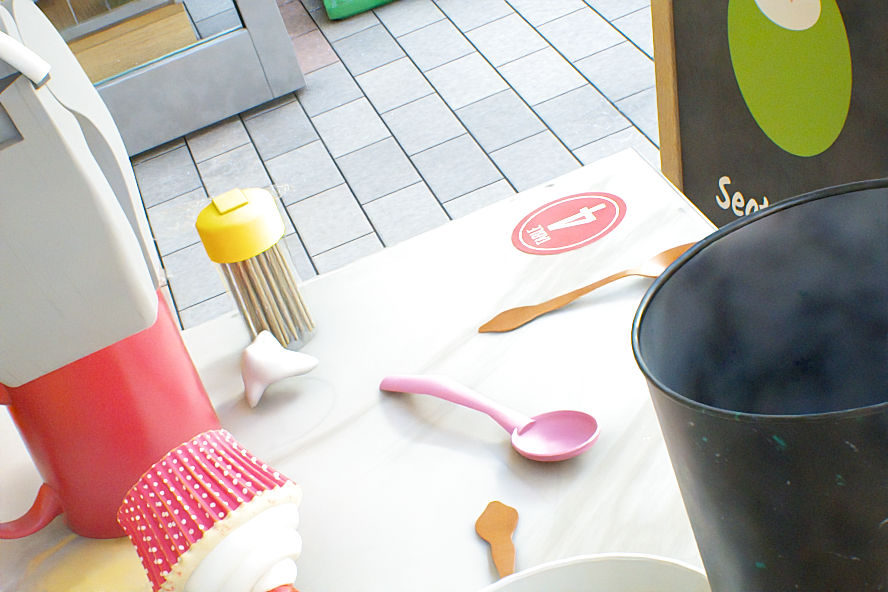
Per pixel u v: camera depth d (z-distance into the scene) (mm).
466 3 3470
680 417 445
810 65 1698
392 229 2785
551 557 746
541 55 3159
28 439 842
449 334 917
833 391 527
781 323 515
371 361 919
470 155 2916
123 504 759
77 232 661
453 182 2855
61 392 816
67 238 662
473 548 767
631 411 814
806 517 434
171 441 841
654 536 737
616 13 3212
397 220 2805
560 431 812
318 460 858
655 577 629
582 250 947
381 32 3479
